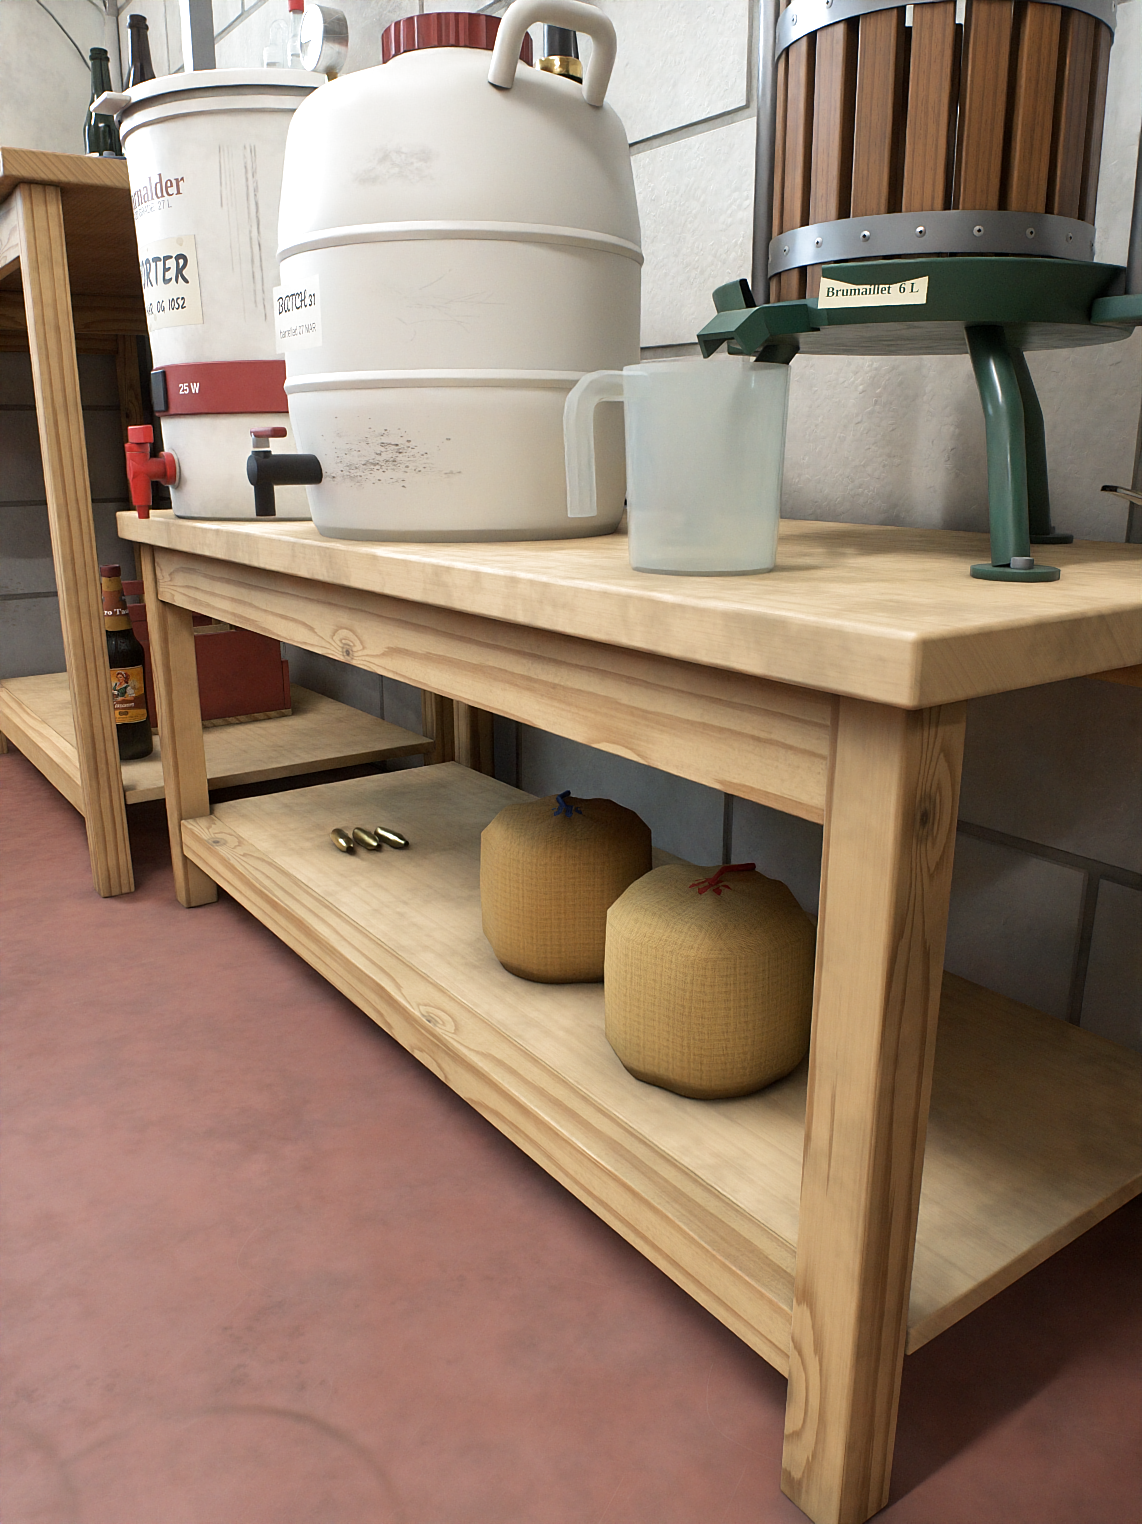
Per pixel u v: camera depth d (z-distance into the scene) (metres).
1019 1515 0.624
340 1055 1.115
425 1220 0.875
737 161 1.166
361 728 1.823
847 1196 0.559
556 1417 0.694
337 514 0.906
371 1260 0.831
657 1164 0.745
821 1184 0.573
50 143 1.775
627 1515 0.628
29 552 2.796
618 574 0.657
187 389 1.131
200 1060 1.106
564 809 1.015
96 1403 0.702
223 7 2.143
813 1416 0.606
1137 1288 0.796
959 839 1.079
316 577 0.912
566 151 0.819
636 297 0.914
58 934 1.394
